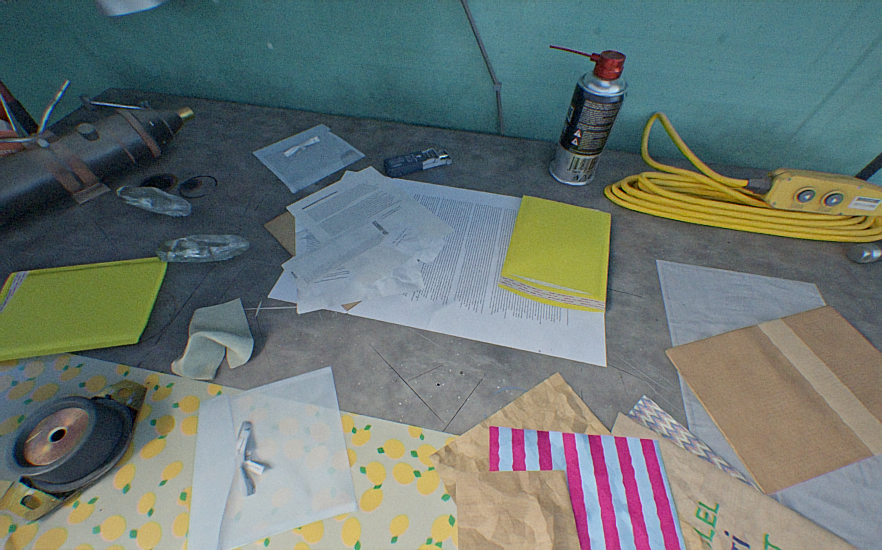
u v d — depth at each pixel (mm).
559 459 471
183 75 991
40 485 436
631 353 567
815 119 782
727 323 601
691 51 730
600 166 852
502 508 437
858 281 660
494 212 751
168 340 566
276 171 820
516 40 774
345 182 794
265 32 861
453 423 499
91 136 710
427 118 952
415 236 700
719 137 848
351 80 912
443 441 484
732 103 788
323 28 829
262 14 831
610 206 769
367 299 612
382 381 533
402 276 644
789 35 682
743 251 700
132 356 549
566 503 439
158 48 944
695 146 875
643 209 751
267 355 554
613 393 529
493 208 758
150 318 589
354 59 870
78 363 540
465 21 765
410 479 457
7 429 483
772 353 564
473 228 722
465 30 778
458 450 477
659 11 691
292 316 596
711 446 487
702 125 835
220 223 719
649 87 795
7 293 609
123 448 463
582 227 707
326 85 935
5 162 657
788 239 721
